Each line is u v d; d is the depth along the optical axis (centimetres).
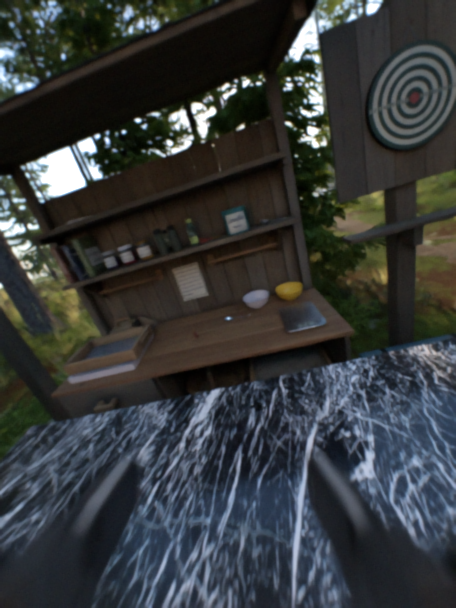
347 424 45.0
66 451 59.1
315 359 119.9
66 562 5.4
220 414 56.2
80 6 278.8
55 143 94.7
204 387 124.1
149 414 62.9
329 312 93.3
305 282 117.1
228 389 63.1
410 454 37.3
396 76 78.4
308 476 10.3
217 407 58.4
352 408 47.7
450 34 75.2
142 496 43.6
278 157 85.4
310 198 236.0
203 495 40.8
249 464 43.5
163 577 32.3
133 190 107.5
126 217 112.2
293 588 28.0
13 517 46.5
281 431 47.7
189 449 49.9
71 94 61.4
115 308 132.2
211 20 50.6
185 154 100.8
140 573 33.4
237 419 53.5
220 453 47.1
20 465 59.0
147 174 104.5
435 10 73.1
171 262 120.3
